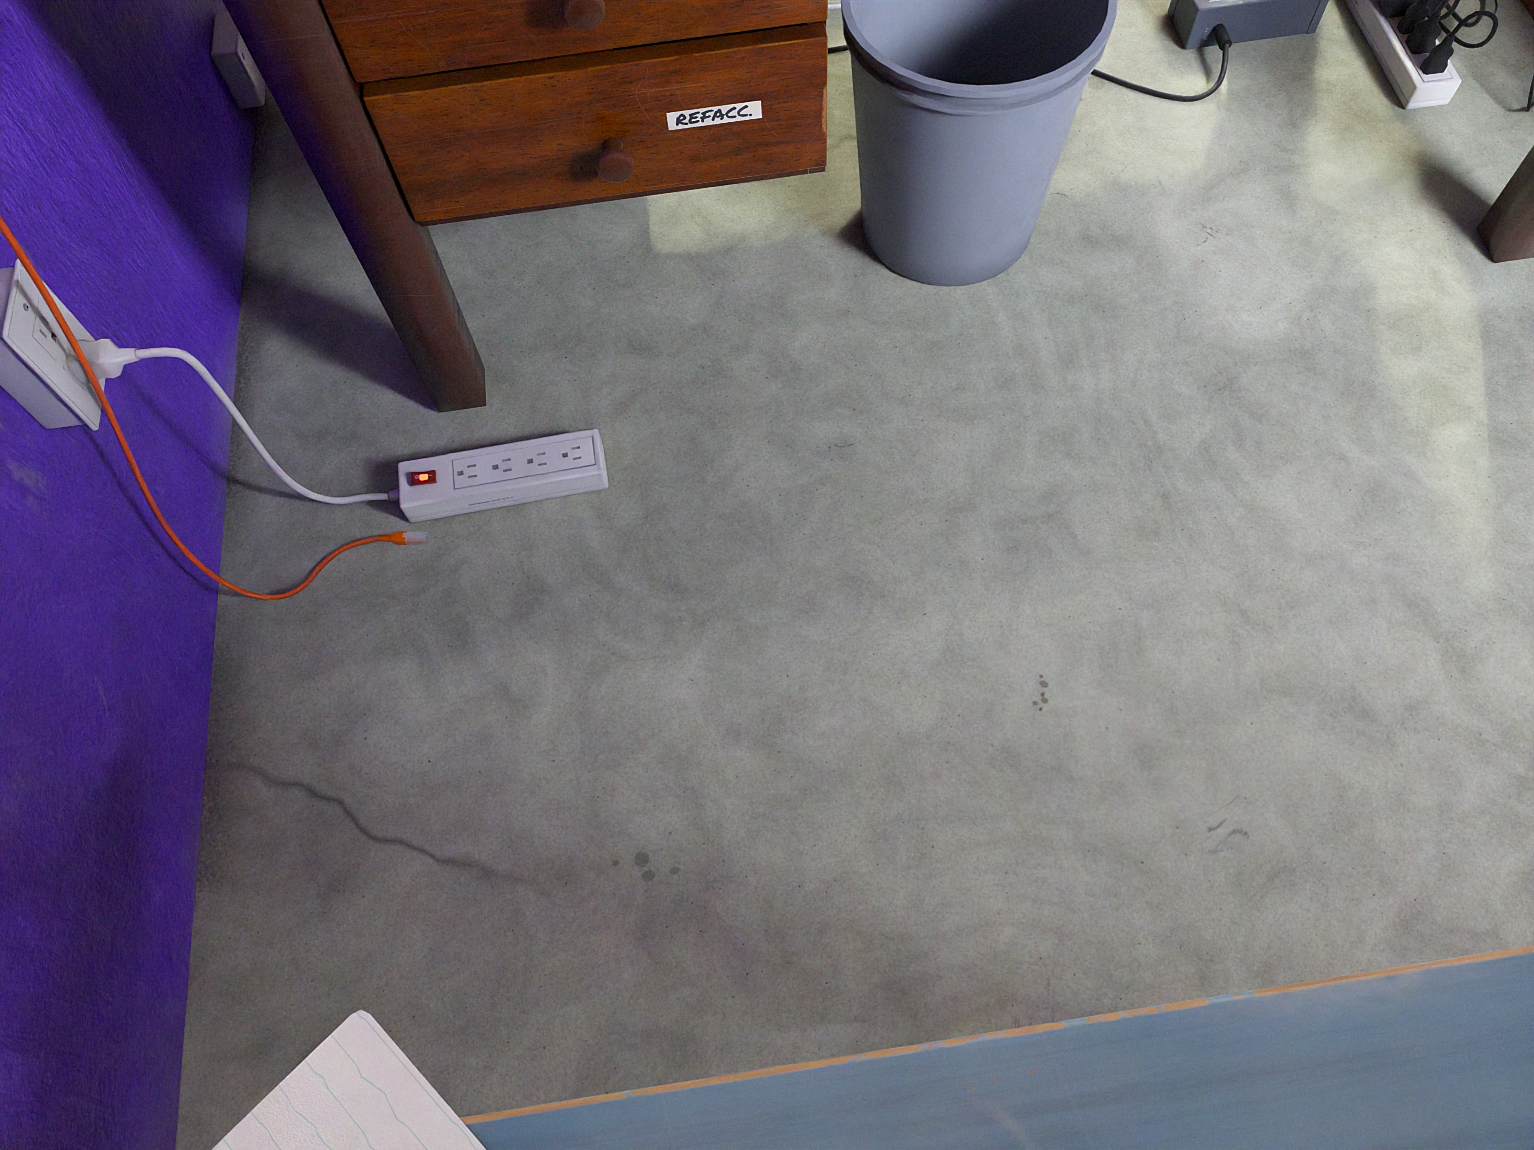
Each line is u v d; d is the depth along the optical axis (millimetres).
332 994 1005
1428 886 1011
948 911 1017
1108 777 1065
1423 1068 267
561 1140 268
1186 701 1095
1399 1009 273
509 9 867
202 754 1102
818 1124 267
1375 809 1042
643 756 1091
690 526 1200
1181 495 1194
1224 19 1446
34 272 814
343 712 1122
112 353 900
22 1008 792
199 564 1078
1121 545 1171
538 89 932
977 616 1142
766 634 1142
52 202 981
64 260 986
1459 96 1430
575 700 1118
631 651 1139
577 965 1008
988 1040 274
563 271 1360
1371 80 1448
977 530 1185
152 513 1074
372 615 1168
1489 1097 264
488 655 1143
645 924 1022
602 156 970
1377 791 1050
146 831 983
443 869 1050
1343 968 983
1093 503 1194
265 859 1060
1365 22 1471
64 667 899
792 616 1149
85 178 1042
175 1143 957
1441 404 1231
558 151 990
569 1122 269
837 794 1067
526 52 901
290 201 1426
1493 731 1070
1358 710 1084
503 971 1008
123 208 1105
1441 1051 269
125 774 963
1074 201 1378
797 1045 972
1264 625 1126
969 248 1260
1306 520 1176
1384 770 1058
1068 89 1077
